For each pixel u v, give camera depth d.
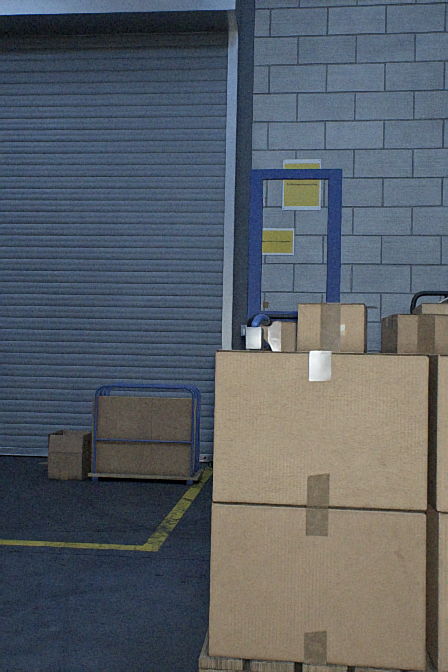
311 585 1.535
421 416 1.525
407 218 5.423
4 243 5.672
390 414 1.532
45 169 5.657
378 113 5.468
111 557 2.815
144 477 4.508
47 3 5.336
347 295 5.448
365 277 5.438
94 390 5.567
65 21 5.445
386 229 5.435
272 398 1.557
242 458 1.559
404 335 1.975
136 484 4.460
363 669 1.511
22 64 5.702
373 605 1.521
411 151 5.433
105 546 2.977
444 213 5.396
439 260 5.388
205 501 3.967
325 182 5.491
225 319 5.469
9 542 3.014
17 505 3.765
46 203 5.648
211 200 5.523
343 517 1.533
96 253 5.597
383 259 5.429
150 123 5.587
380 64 5.478
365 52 5.493
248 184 5.550
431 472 1.571
